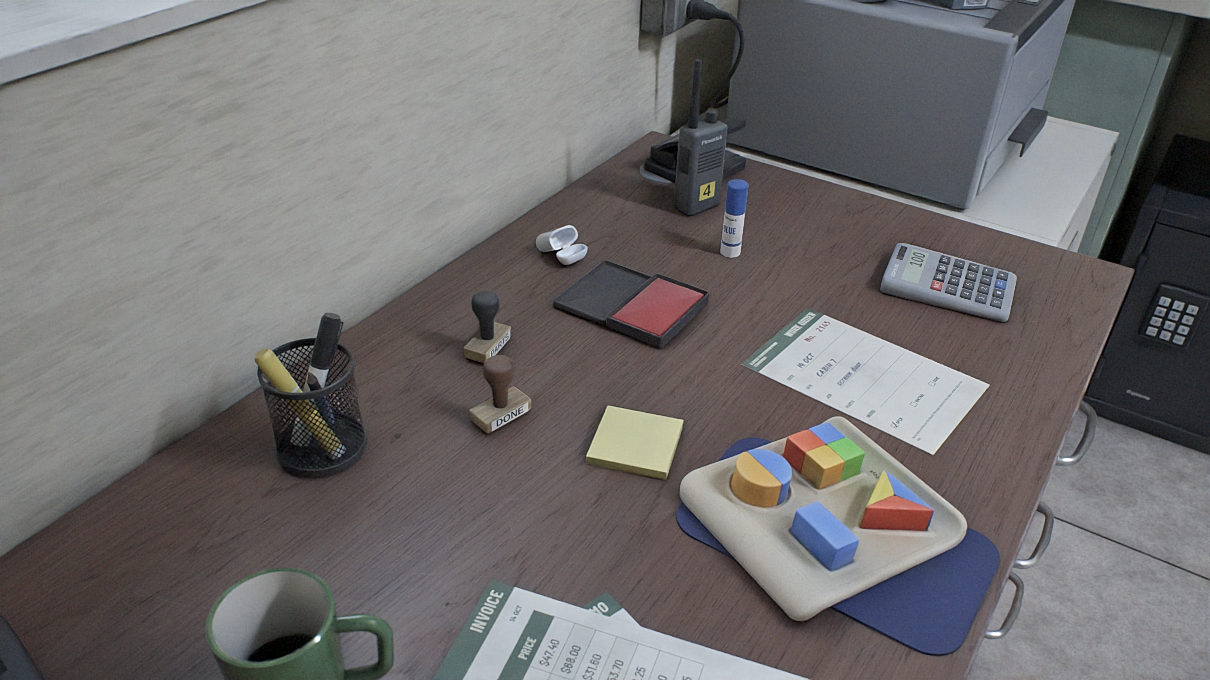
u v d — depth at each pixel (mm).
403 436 934
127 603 770
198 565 802
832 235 1264
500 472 898
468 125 1150
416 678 722
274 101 898
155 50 781
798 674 732
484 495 874
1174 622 1698
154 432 913
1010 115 1395
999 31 1253
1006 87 1292
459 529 841
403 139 1063
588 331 1080
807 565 789
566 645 746
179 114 820
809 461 869
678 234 1257
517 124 1232
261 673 621
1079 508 1915
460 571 804
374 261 1092
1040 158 1536
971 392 1008
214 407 965
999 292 1136
